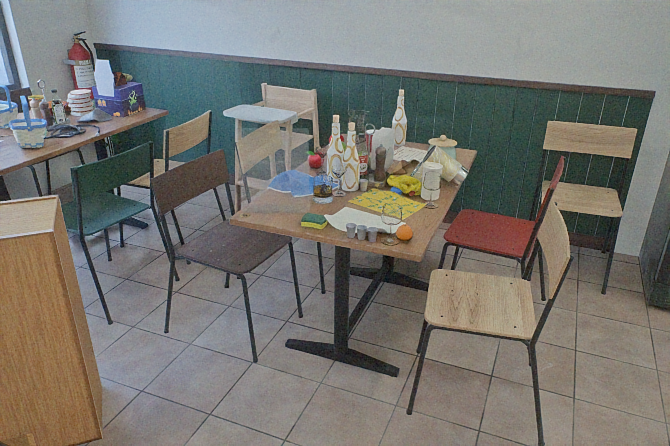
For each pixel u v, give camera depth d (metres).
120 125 3.181
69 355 1.897
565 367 2.480
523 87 3.252
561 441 2.104
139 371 2.423
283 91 3.682
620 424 2.186
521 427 2.163
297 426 2.152
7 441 2.044
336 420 2.181
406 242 1.935
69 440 2.039
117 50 4.267
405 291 3.018
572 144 3.183
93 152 4.529
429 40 3.357
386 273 3.047
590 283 3.117
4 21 3.723
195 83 4.116
